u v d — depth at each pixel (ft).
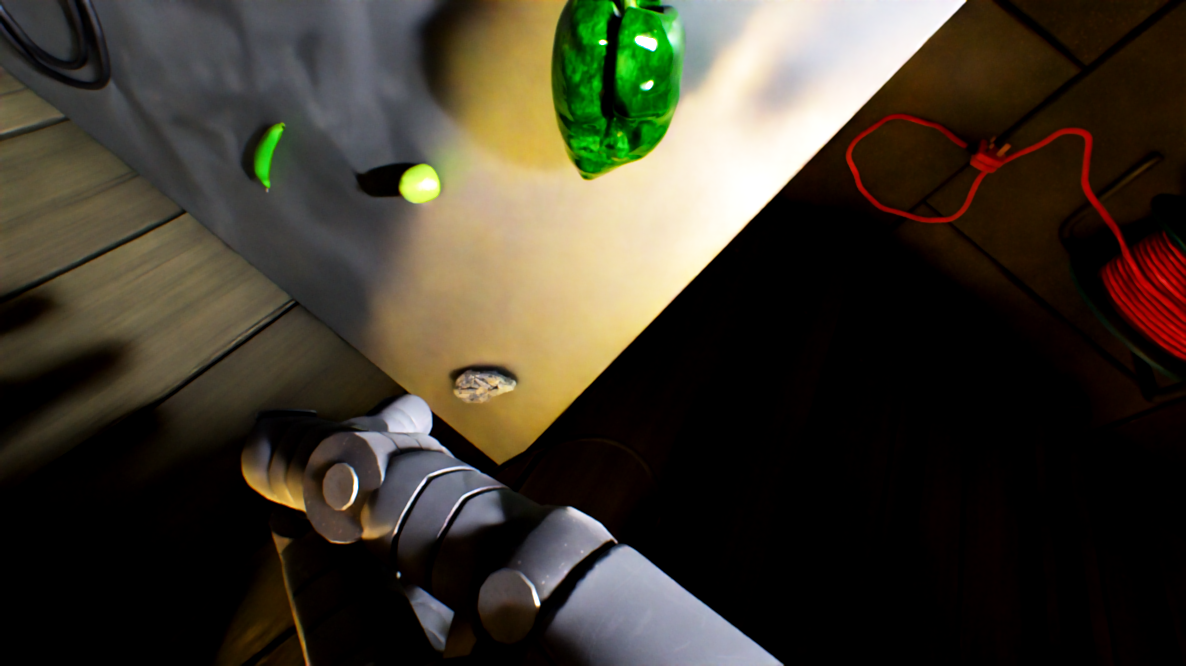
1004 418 3.950
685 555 2.338
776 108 1.079
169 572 1.605
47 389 1.696
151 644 1.521
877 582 2.711
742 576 2.404
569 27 0.958
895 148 3.747
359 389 2.100
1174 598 3.726
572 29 0.951
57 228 1.931
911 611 2.712
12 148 2.001
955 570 2.982
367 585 0.462
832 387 3.294
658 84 0.976
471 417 2.081
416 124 1.460
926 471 3.287
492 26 1.228
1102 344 3.865
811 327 3.493
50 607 1.474
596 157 1.140
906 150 3.726
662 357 2.833
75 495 1.602
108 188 2.072
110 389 1.762
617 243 1.400
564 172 1.353
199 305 2.001
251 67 1.594
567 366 1.716
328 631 0.428
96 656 1.465
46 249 1.885
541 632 0.351
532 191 1.422
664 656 0.328
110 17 1.726
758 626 2.320
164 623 1.548
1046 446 4.004
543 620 0.354
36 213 1.928
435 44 1.310
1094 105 3.214
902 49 0.946
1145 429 4.055
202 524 1.692
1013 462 3.725
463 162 1.463
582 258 1.471
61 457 1.631
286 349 2.056
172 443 1.761
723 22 1.037
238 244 2.112
